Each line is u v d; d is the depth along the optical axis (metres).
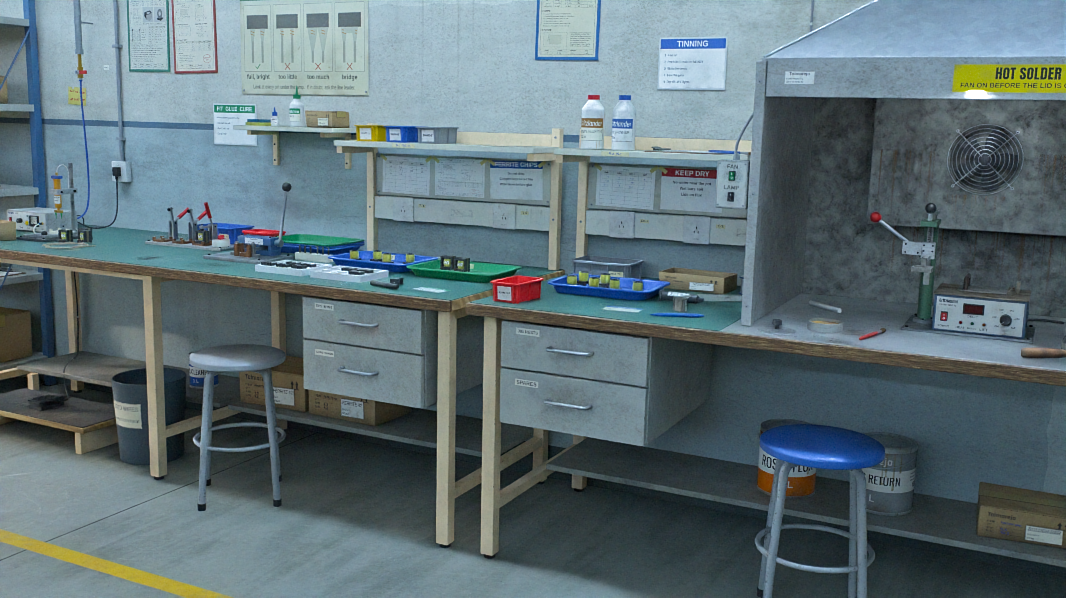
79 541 3.048
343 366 3.093
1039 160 2.725
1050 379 2.213
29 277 4.594
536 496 3.498
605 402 2.722
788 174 2.836
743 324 2.614
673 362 2.838
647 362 2.656
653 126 3.327
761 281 2.684
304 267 3.264
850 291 3.069
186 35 4.150
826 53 2.477
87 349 4.672
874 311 2.860
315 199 3.977
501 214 3.549
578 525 3.257
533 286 2.913
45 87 4.559
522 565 2.956
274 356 3.338
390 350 3.038
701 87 3.234
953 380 3.023
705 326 2.593
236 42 4.044
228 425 3.527
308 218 4.005
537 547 3.082
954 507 2.960
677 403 2.905
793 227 2.953
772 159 2.663
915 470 2.908
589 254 3.490
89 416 3.916
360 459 3.832
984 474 3.020
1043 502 2.760
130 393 3.650
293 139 3.985
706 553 3.068
